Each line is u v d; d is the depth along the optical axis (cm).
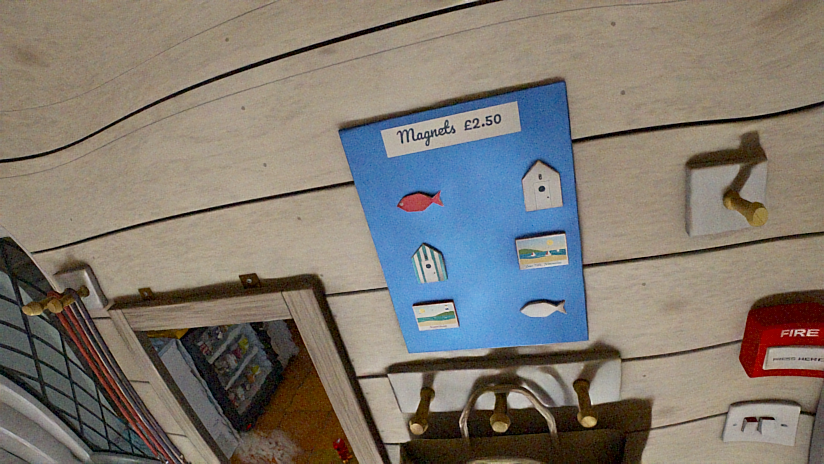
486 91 42.9
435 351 58.8
